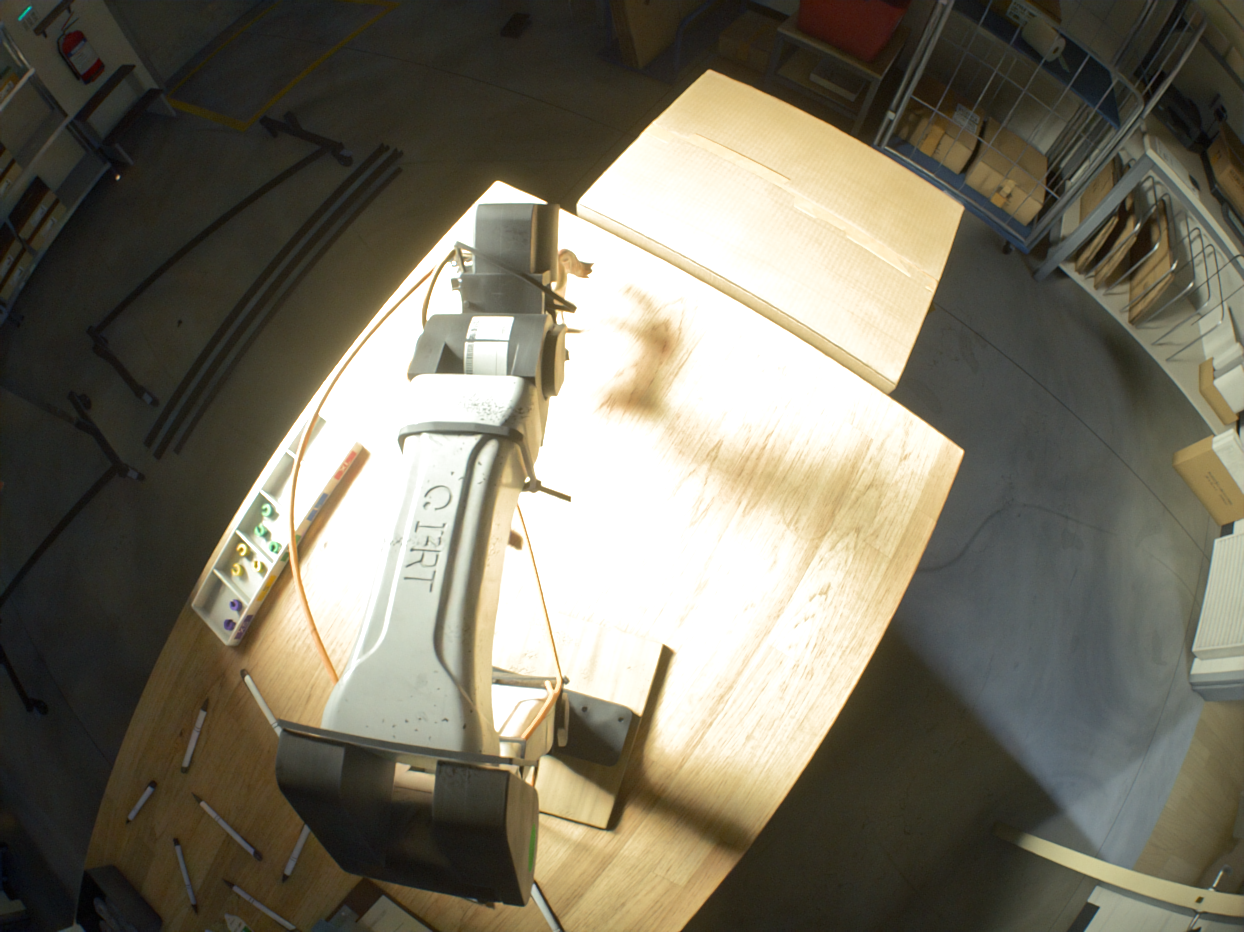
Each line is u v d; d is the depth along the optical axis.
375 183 1.904
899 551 0.655
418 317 0.742
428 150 1.938
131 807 0.563
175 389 1.715
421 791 0.234
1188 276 1.576
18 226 1.582
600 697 0.611
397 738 0.189
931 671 1.450
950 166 1.739
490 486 0.256
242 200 1.769
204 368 1.731
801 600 0.644
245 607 0.645
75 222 2.014
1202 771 1.213
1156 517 1.533
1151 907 0.779
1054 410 1.646
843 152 0.803
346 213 1.872
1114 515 1.543
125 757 0.585
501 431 0.268
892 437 0.691
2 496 1.627
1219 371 1.386
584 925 0.547
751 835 0.574
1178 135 0.950
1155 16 0.750
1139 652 1.408
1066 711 1.383
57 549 1.567
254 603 0.631
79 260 1.931
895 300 0.733
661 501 0.676
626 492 0.679
